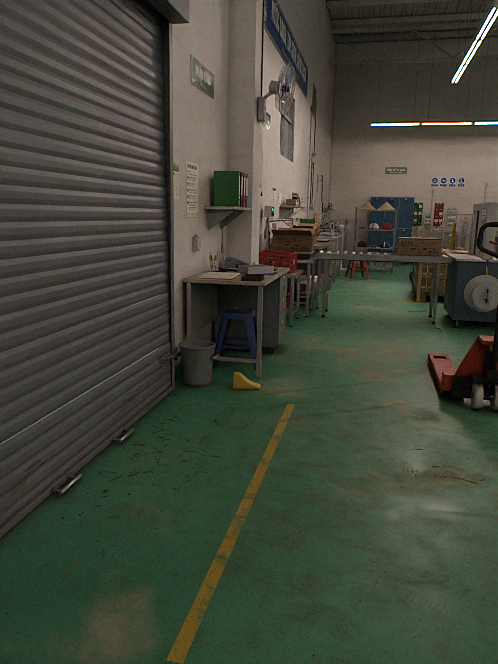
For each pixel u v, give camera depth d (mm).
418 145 16045
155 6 3275
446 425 3456
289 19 8286
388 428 3388
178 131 4058
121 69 3053
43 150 2382
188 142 4284
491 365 3605
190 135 4319
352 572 2013
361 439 3213
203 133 4631
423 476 2770
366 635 1712
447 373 3907
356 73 16027
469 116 15617
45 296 2431
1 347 2161
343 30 14352
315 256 6897
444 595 1900
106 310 3002
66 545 2140
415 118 15924
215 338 5234
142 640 1674
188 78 4193
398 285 10460
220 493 2561
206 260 4945
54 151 2460
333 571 2016
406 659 1622
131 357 3338
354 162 16511
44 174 2385
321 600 1863
